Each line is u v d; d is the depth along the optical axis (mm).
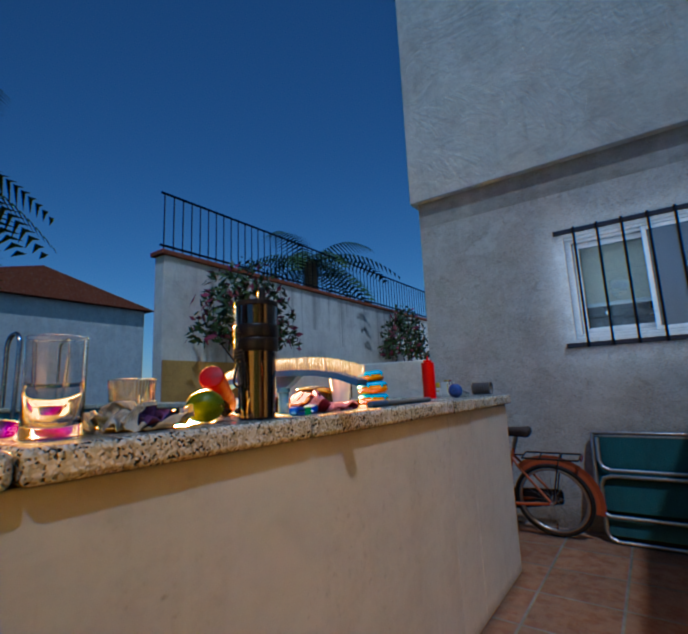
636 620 1552
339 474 974
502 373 2875
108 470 551
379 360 9419
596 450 2442
